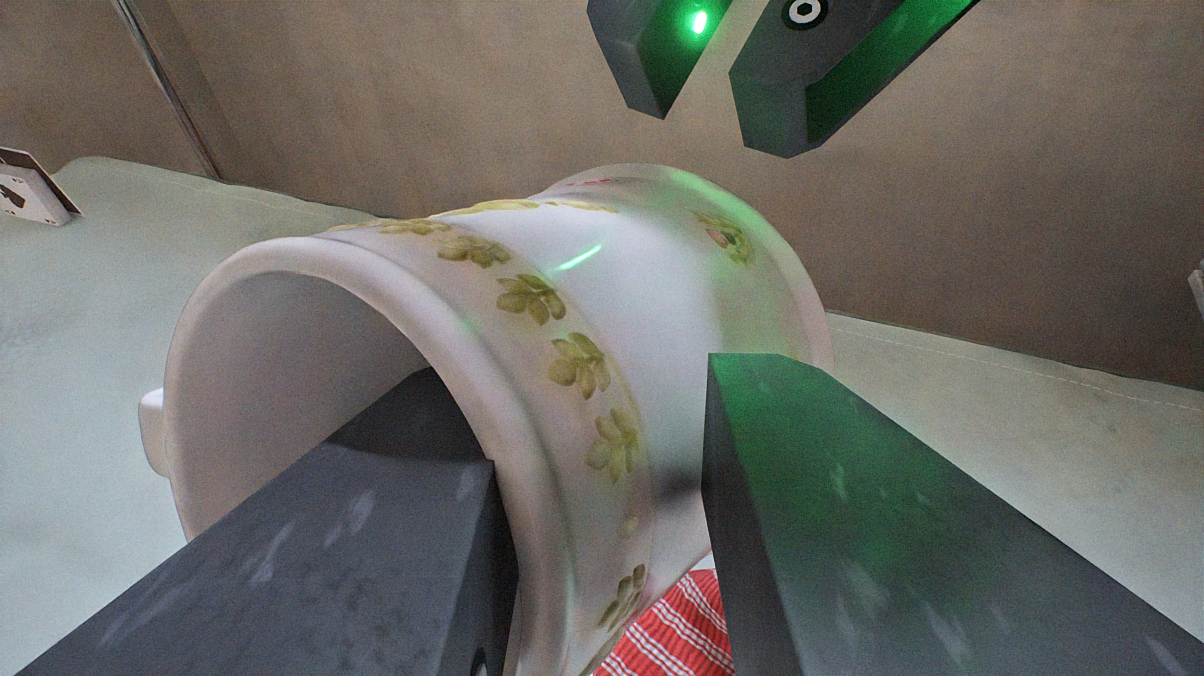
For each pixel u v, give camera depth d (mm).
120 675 51
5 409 569
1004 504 67
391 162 1336
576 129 1113
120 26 1195
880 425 80
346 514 67
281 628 54
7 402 574
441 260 88
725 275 130
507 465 74
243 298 103
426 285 82
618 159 1123
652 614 411
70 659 52
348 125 1309
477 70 1106
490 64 1089
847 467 72
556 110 1102
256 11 1198
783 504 67
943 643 52
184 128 1032
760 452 75
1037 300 1012
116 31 1191
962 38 809
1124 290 950
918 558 60
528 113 1128
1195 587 409
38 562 473
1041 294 1003
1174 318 951
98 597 447
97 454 529
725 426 83
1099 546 430
